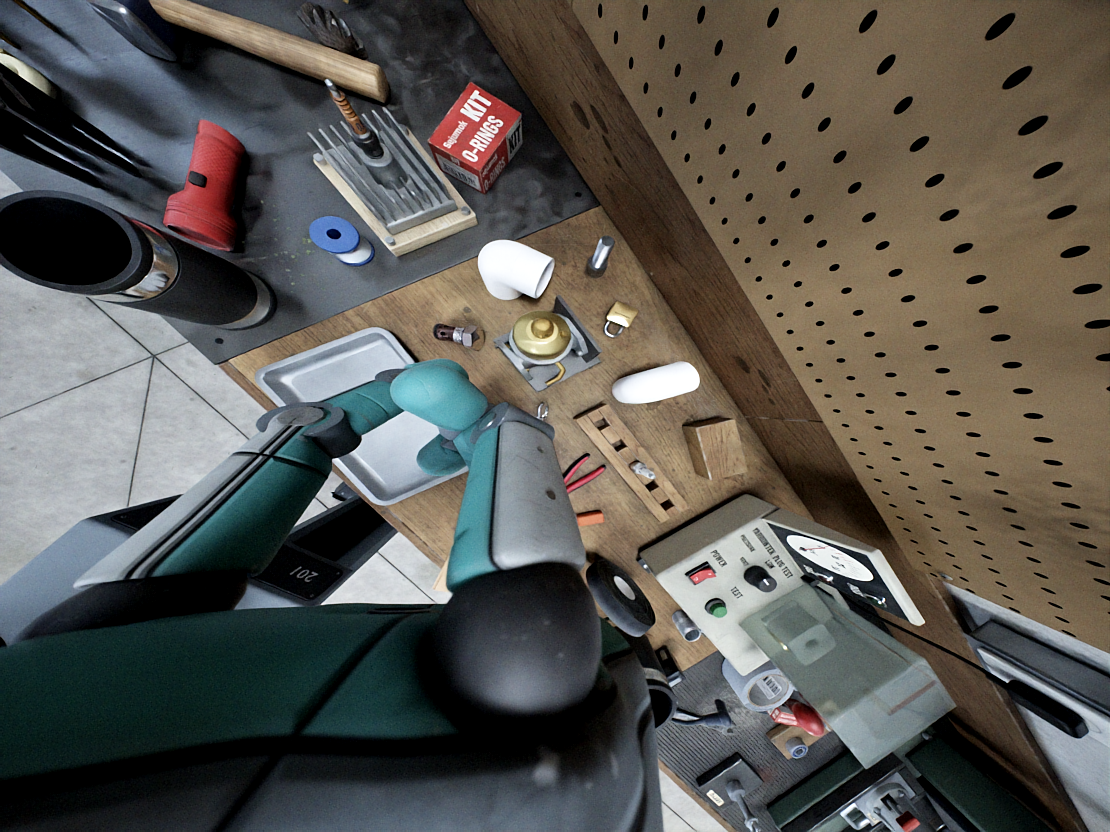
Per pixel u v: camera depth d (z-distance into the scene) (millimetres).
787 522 330
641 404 385
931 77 111
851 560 279
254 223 294
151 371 1019
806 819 478
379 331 303
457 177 315
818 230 174
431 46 302
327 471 64
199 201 255
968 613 354
